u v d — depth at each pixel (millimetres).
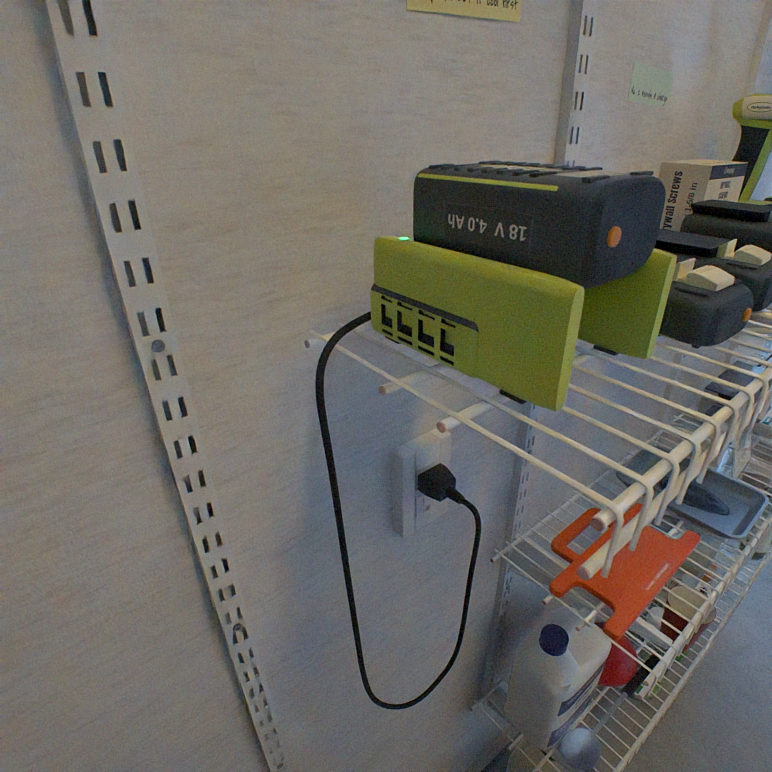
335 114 330
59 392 287
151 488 349
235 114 290
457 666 836
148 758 449
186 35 259
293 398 399
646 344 294
